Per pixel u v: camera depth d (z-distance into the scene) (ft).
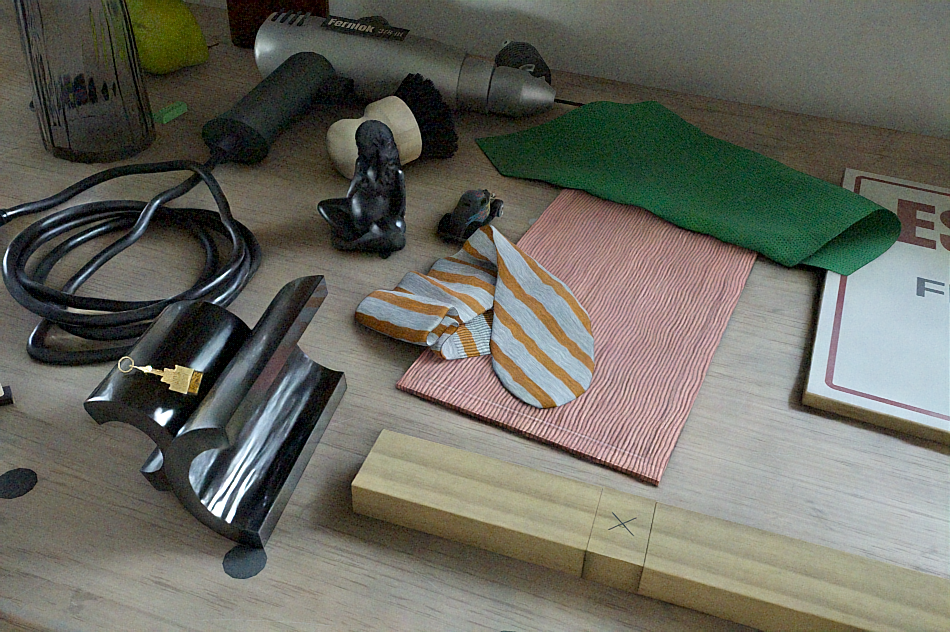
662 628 1.228
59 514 1.332
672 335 1.735
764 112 2.624
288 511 1.356
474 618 1.225
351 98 2.484
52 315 1.605
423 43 2.409
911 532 1.387
